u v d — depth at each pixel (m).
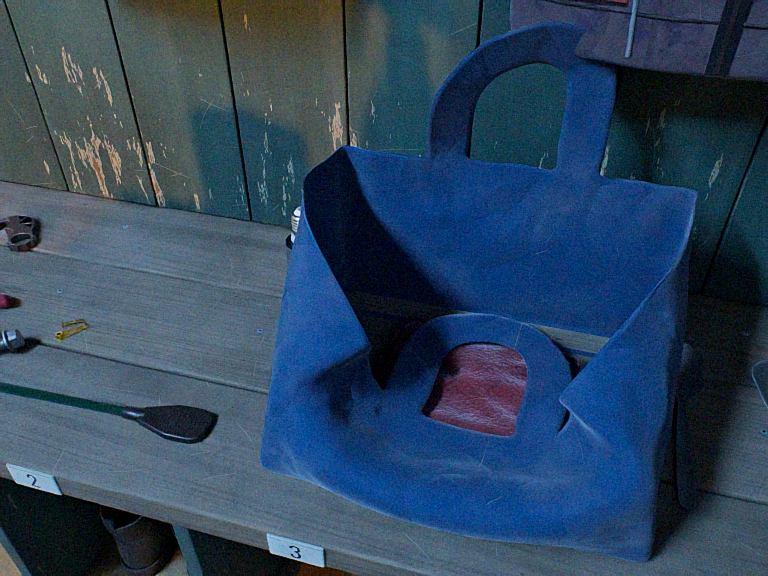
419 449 0.573
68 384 0.691
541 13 0.556
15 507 0.783
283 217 0.894
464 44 0.688
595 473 0.503
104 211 0.940
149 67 0.808
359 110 0.766
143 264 0.847
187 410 0.653
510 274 0.731
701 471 0.608
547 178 0.650
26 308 0.783
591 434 0.512
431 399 0.641
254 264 0.846
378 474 0.527
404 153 0.784
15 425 0.651
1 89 0.892
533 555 0.547
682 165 0.703
